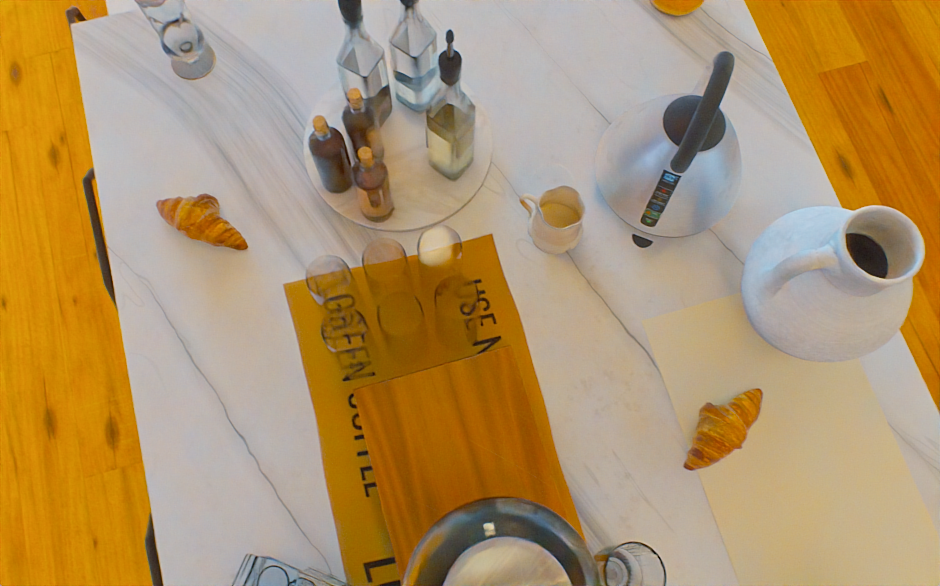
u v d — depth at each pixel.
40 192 2.398
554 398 1.127
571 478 1.093
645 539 1.069
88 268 2.325
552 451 1.102
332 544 1.067
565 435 1.111
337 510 1.078
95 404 2.204
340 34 1.309
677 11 1.295
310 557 1.062
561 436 1.110
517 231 1.204
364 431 0.956
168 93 1.275
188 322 1.160
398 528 0.922
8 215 2.375
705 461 1.066
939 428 1.114
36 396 2.210
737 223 1.208
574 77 1.285
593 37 1.308
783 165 1.237
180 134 1.253
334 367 1.138
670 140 1.062
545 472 0.941
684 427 1.112
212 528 1.073
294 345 1.149
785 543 1.066
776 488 1.087
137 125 1.257
